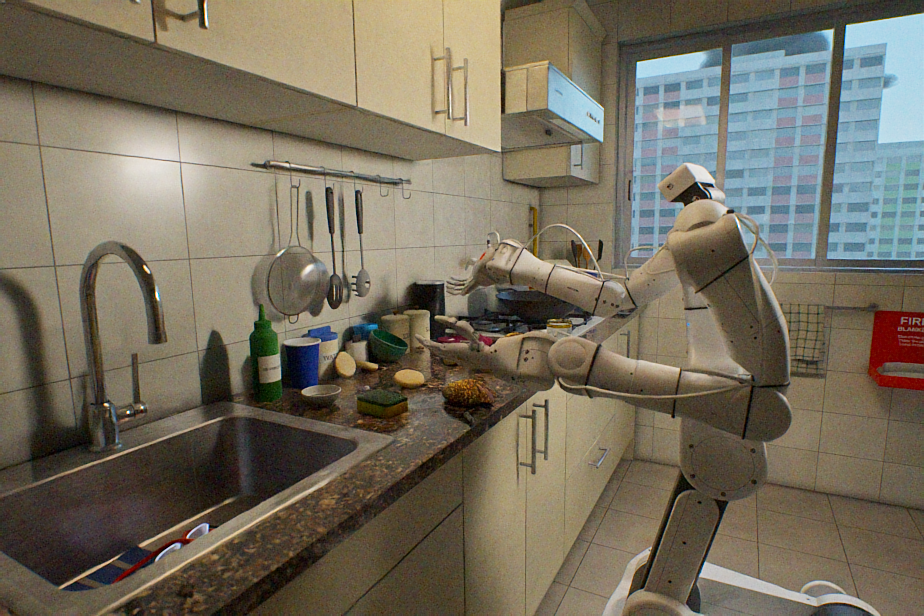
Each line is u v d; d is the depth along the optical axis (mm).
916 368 2096
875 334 2279
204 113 1074
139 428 992
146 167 1009
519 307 1769
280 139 1295
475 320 1929
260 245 1261
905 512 2273
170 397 1082
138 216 1002
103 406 882
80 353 927
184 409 1111
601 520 2265
